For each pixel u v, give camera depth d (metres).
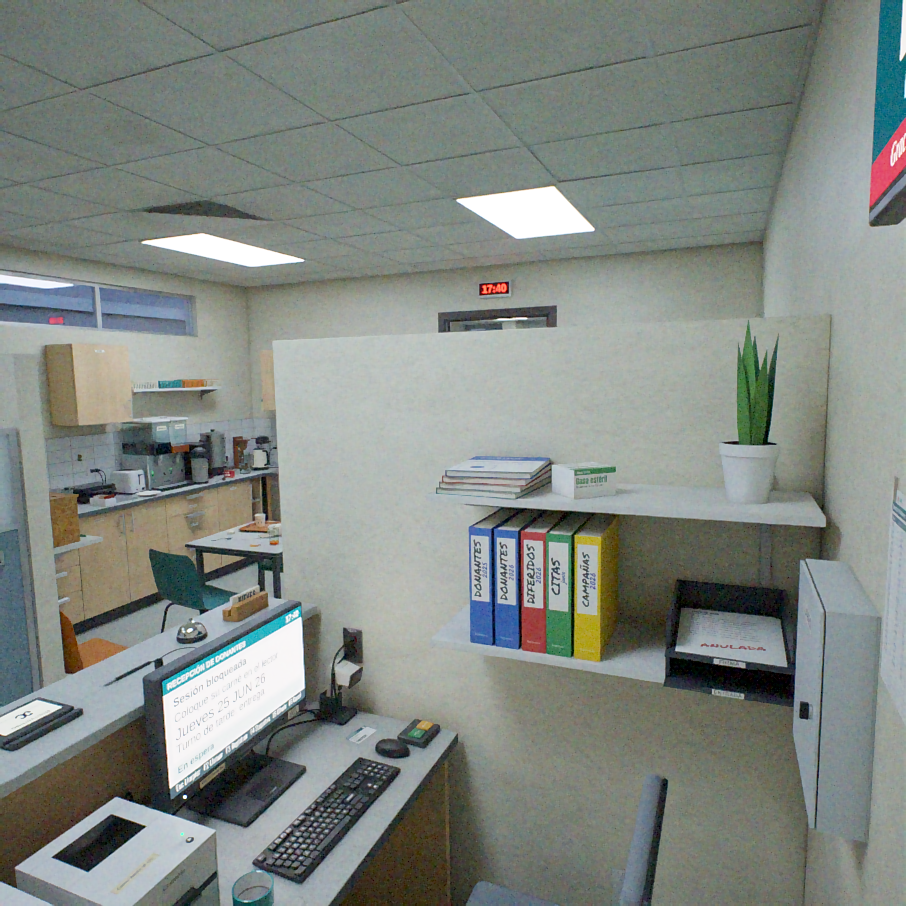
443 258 5.551
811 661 1.063
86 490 4.977
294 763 1.814
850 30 1.367
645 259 5.413
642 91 2.322
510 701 1.940
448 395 1.909
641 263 5.429
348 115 2.486
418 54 2.025
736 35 1.946
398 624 2.064
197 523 5.701
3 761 1.291
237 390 6.957
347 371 2.035
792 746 1.645
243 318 7.013
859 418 1.156
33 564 2.748
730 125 2.661
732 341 1.596
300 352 2.095
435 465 1.951
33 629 2.756
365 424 2.030
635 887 1.174
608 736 1.833
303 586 2.196
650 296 5.430
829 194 1.599
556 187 3.453
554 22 1.856
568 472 1.541
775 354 1.443
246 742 1.715
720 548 1.660
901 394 0.881
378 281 6.407
